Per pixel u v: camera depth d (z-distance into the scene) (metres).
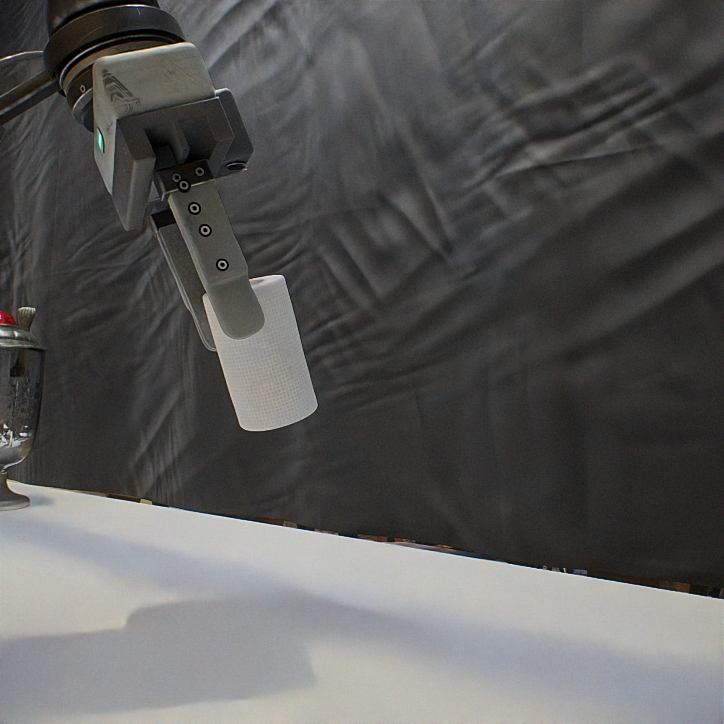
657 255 0.438
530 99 0.491
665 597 0.380
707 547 0.409
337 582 0.400
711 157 0.425
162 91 0.278
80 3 0.297
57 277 0.899
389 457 0.557
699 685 0.255
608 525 0.440
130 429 0.802
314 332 0.608
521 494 0.470
